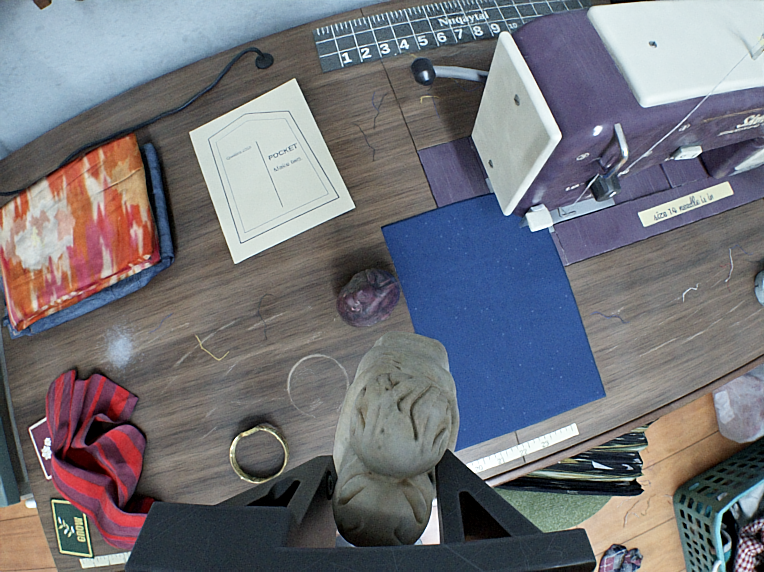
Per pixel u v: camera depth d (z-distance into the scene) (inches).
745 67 9.12
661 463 44.99
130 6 16.20
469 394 17.60
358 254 18.65
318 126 19.67
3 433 16.94
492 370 17.73
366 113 19.74
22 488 17.24
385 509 3.78
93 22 16.01
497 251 18.52
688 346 17.74
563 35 9.61
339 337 18.10
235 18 19.60
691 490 41.91
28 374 18.03
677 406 17.35
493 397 17.56
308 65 20.26
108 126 20.06
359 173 19.25
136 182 16.87
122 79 20.32
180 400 17.77
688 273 18.27
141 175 17.09
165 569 2.63
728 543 33.81
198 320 18.32
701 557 38.10
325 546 4.09
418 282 18.37
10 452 17.24
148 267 17.20
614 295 18.18
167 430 17.57
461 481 4.44
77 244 16.98
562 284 18.25
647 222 18.67
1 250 16.78
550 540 2.72
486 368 17.75
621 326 17.95
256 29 20.87
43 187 17.19
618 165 9.71
